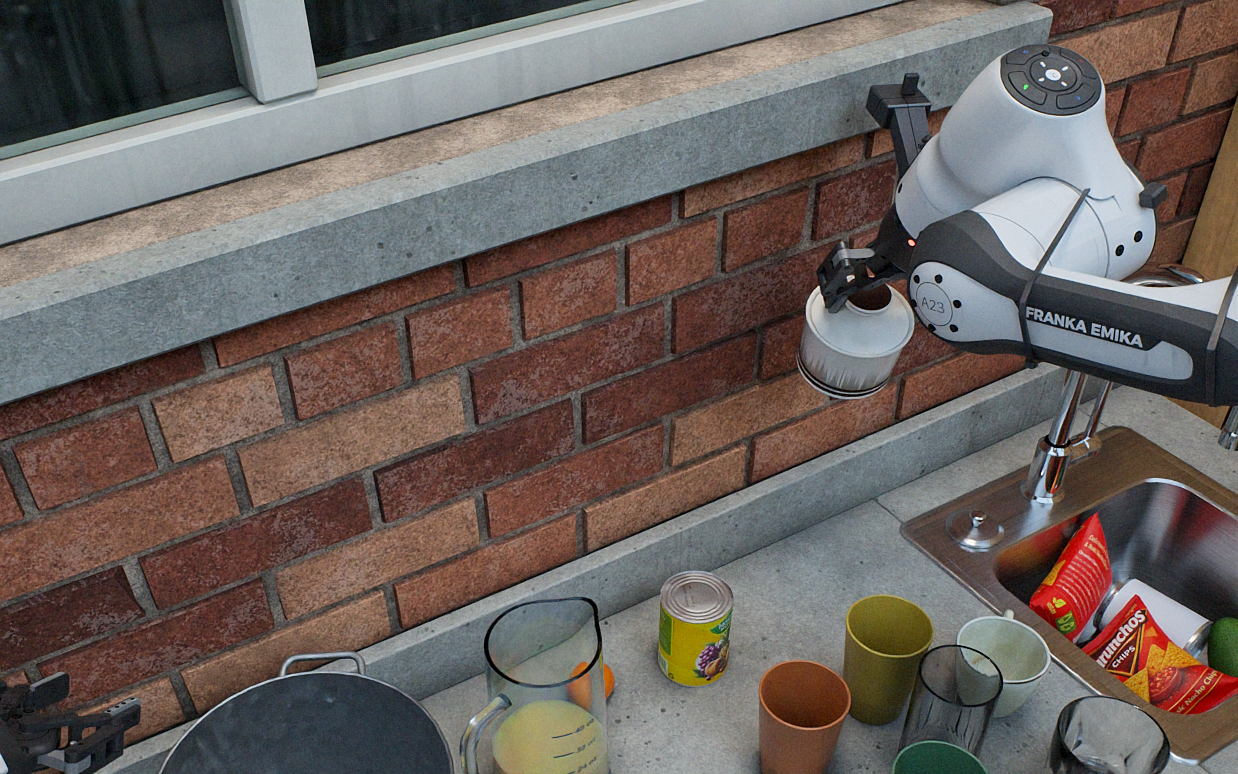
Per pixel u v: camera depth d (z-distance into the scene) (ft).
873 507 4.629
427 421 3.447
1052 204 2.529
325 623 3.726
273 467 3.282
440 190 2.914
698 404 4.012
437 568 3.847
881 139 3.675
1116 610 4.564
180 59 6.338
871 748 3.729
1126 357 2.260
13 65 5.956
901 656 3.516
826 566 4.392
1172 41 4.119
